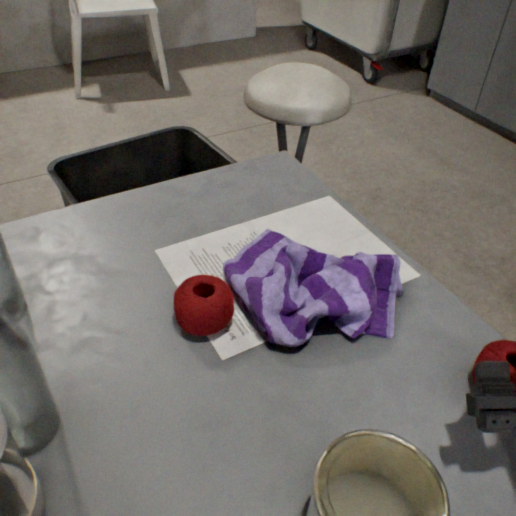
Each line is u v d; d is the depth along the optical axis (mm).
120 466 463
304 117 1049
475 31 2551
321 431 497
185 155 1333
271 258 675
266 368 552
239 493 449
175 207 773
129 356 558
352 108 2826
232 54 3406
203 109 2747
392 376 550
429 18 3006
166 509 436
